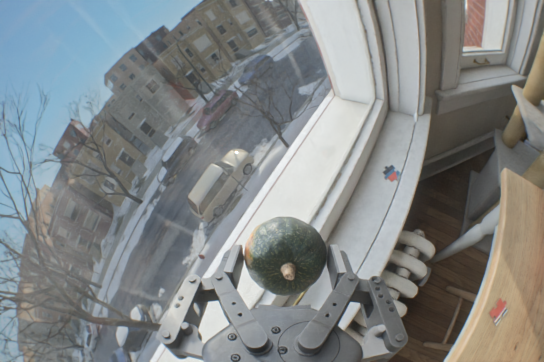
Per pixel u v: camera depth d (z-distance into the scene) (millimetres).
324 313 90
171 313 92
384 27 273
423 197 905
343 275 122
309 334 76
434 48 322
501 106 438
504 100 400
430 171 893
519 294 100
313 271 149
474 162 783
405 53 302
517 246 137
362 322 392
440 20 234
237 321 87
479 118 540
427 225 832
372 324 93
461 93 399
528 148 301
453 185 826
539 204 118
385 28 273
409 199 375
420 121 438
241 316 91
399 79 384
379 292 103
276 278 150
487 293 148
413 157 409
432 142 700
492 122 548
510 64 256
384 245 361
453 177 842
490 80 332
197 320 106
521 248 129
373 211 405
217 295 113
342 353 69
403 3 188
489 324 118
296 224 158
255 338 75
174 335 77
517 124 280
